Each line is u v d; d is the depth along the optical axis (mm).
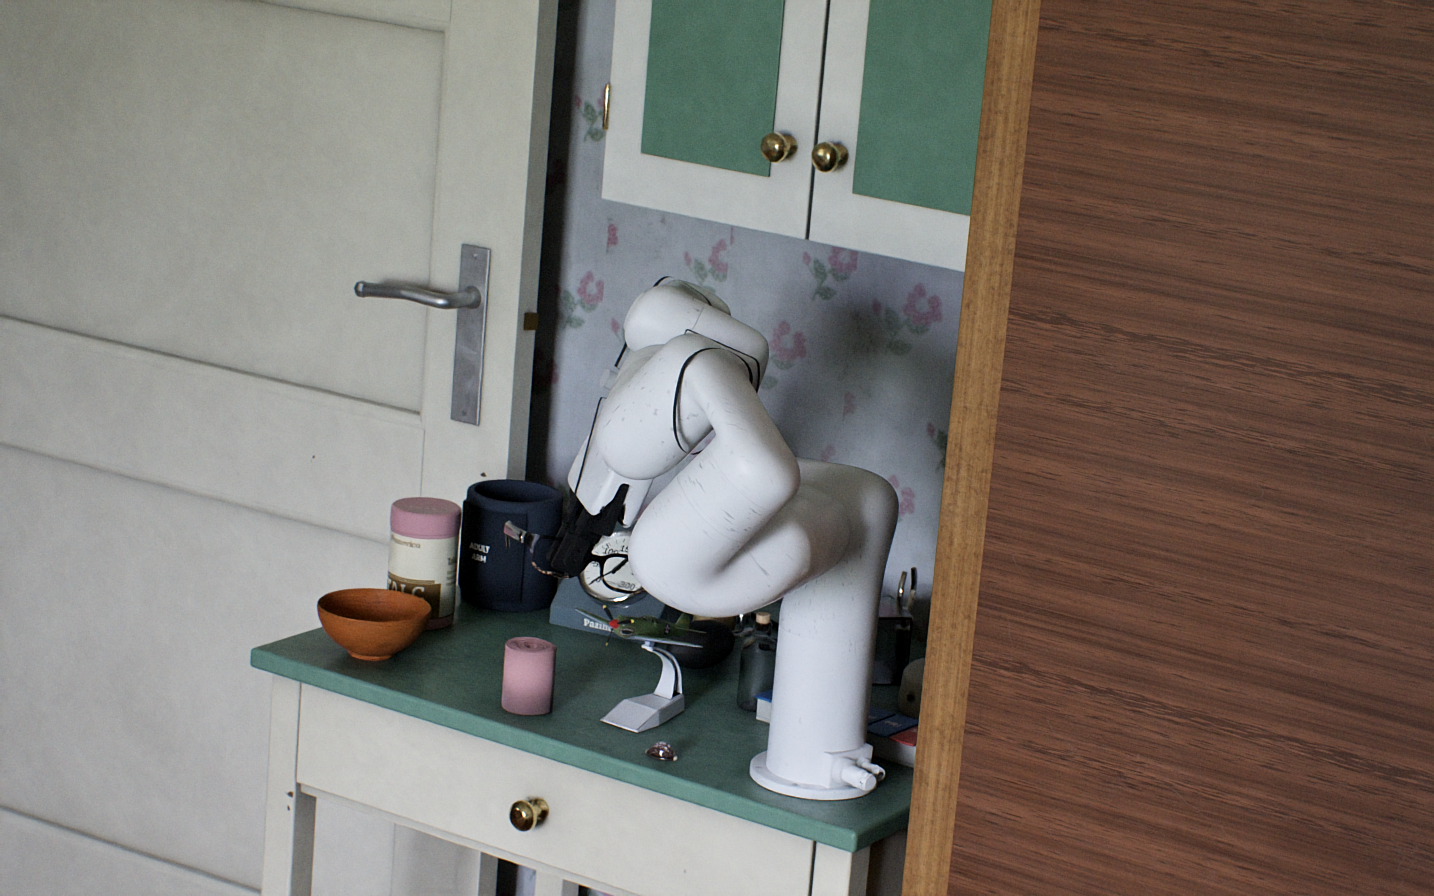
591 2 3902
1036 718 3051
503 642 3636
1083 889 3053
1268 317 2860
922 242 3514
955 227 3489
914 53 3478
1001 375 3013
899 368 3754
